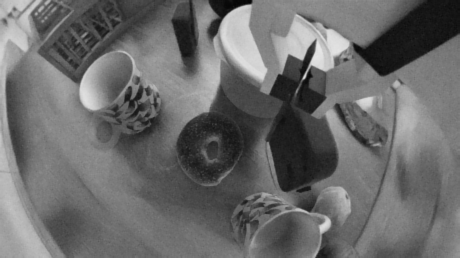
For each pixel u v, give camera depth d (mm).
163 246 206
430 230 69
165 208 220
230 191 231
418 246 77
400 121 261
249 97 186
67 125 234
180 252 206
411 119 219
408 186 166
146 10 290
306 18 274
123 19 260
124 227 207
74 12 149
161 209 219
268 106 190
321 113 66
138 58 270
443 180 82
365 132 253
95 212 184
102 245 140
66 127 233
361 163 252
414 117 210
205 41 285
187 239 211
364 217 228
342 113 271
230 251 211
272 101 174
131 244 187
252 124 254
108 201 214
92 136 156
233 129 221
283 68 61
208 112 230
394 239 135
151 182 226
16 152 100
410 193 153
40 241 75
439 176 95
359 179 245
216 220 221
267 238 211
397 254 108
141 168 230
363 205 234
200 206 224
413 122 210
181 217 218
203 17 301
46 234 81
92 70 159
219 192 230
